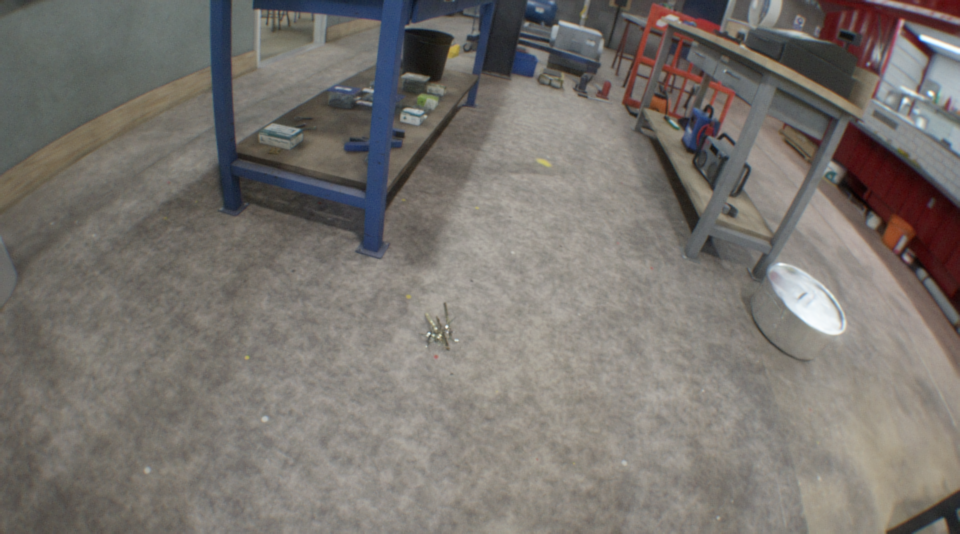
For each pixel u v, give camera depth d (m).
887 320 1.652
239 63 2.572
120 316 0.932
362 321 1.138
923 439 0.974
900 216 2.680
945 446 0.931
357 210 1.553
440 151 2.082
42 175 1.269
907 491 0.790
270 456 0.773
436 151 2.075
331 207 1.539
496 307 1.280
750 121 1.345
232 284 1.137
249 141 1.393
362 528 0.699
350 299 1.194
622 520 0.785
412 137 1.626
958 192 1.876
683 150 2.303
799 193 1.461
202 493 0.659
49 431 0.605
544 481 0.851
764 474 0.894
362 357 1.042
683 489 0.857
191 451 0.723
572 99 3.407
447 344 1.091
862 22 3.244
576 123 2.879
